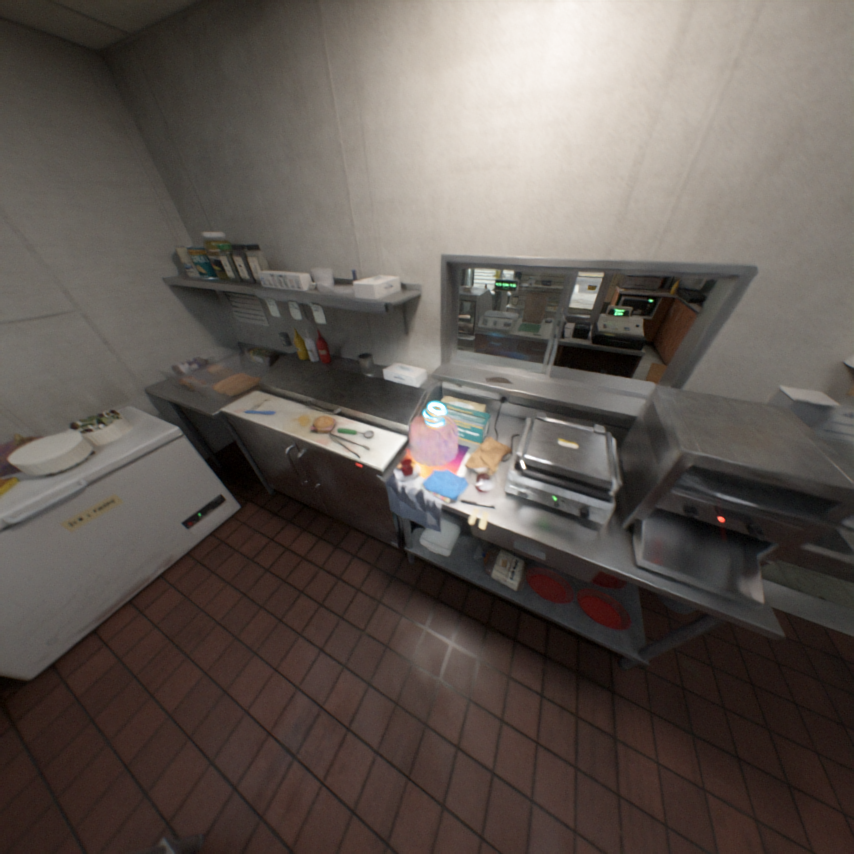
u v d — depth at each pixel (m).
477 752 1.125
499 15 0.807
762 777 1.070
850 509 0.631
